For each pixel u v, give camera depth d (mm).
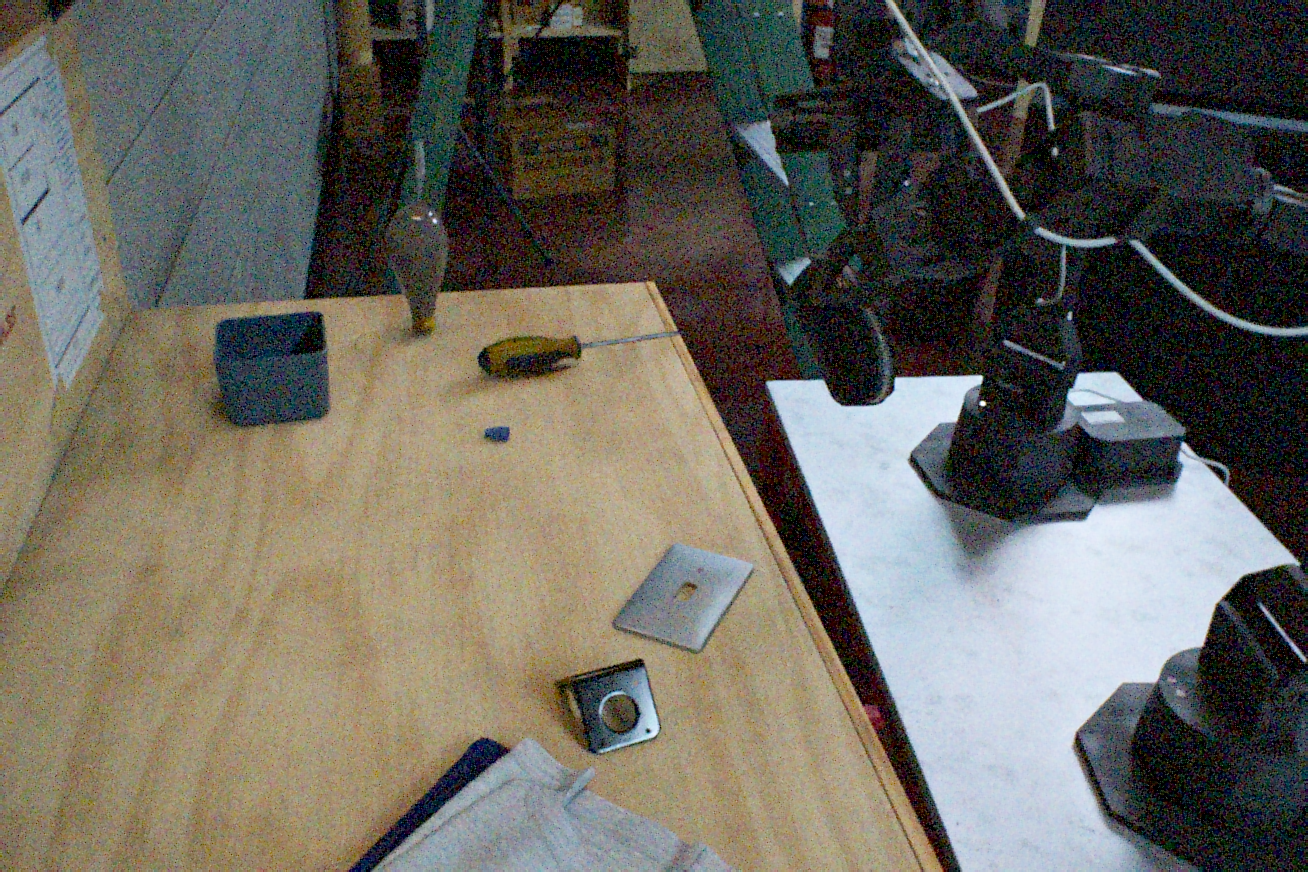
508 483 1039
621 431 1123
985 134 5403
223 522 977
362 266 3859
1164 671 937
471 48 1692
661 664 837
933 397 1510
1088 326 2874
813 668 837
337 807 717
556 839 678
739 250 4058
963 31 963
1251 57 2519
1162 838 884
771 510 1602
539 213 4337
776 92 1800
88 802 715
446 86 1709
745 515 1004
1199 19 2569
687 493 1031
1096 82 1092
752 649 853
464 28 1679
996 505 1277
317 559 935
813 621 882
